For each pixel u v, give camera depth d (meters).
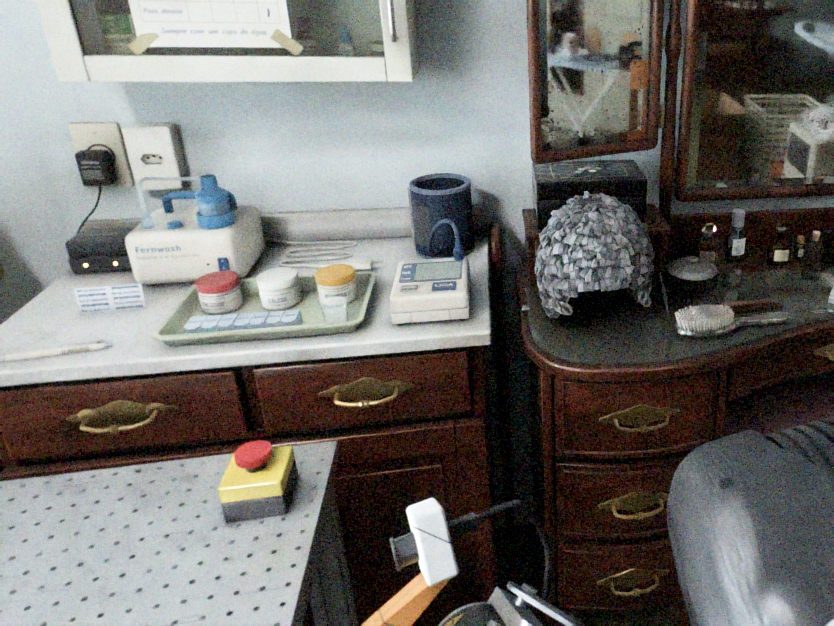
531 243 1.305
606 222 1.098
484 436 1.139
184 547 0.798
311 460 0.938
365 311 1.055
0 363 0.930
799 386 1.571
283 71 1.081
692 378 1.151
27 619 0.707
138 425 0.969
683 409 1.169
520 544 1.686
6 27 1.115
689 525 0.232
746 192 1.477
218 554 0.790
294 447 0.960
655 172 1.471
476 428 1.129
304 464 0.930
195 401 1.005
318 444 0.967
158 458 1.022
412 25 1.167
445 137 1.342
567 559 1.270
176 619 0.714
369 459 1.105
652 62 1.308
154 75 1.042
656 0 1.263
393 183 1.353
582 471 1.187
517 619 0.352
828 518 0.217
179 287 1.147
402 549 0.357
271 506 0.837
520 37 1.303
